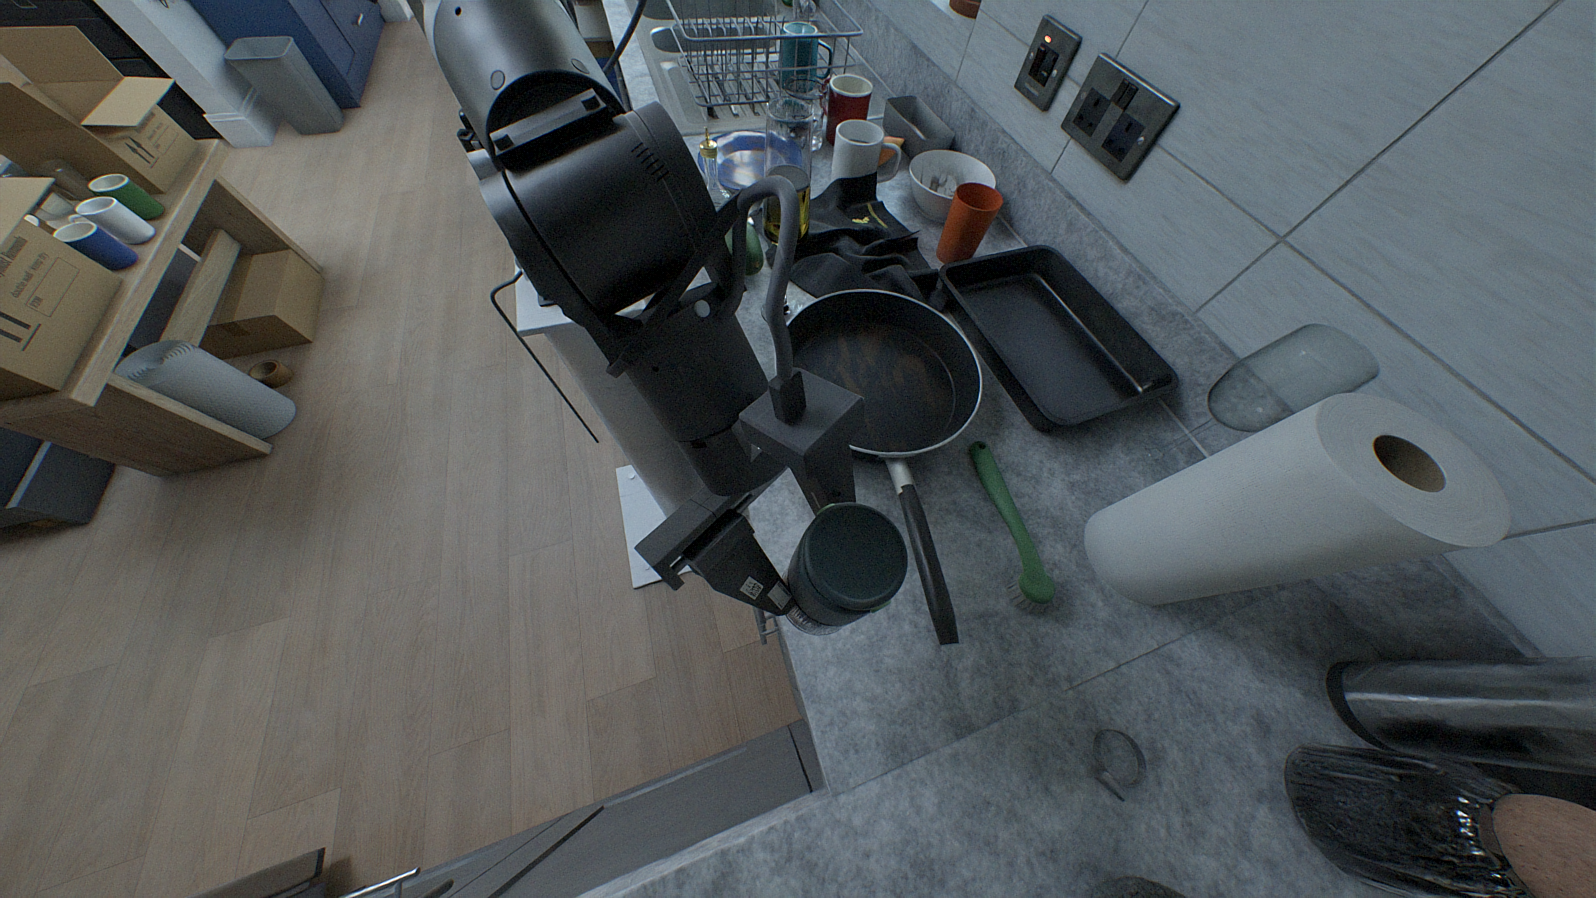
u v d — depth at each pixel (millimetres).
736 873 317
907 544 451
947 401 542
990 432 529
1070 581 443
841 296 567
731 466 200
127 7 1735
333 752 1033
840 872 321
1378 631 423
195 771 998
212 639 1129
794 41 812
